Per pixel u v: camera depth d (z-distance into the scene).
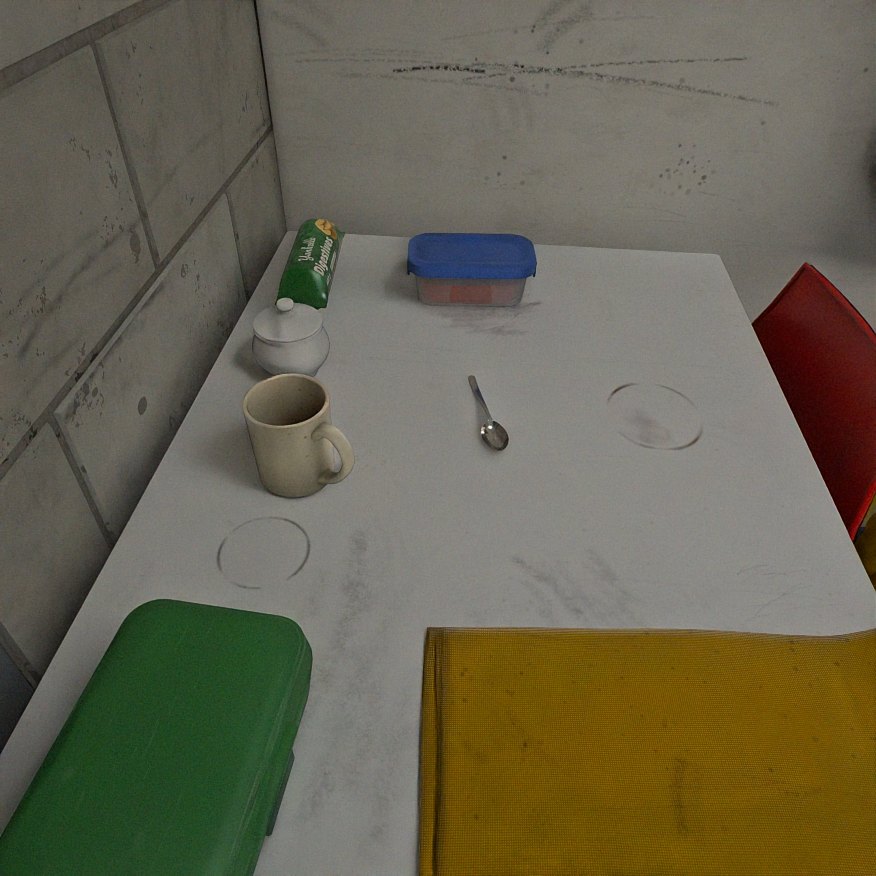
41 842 0.380
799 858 0.441
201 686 0.449
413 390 0.802
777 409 0.787
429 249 0.927
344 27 0.949
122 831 0.384
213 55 0.812
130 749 0.418
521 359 0.852
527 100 0.991
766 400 0.799
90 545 0.618
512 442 0.739
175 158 0.733
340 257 1.039
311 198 1.117
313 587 0.596
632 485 0.694
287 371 0.776
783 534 0.649
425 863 0.437
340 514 0.659
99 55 0.585
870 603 0.593
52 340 0.543
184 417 0.802
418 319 0.915
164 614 0.488
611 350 0.869
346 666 0.542
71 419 0.576
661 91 0.968
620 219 1.096
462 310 0.933
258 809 0.412
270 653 0.467
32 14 0.492
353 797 0.470
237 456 0.716
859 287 1.137
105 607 0.578
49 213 0.529
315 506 0.666
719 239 1.103
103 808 0.393
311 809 0.464
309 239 0.936
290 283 0.885
